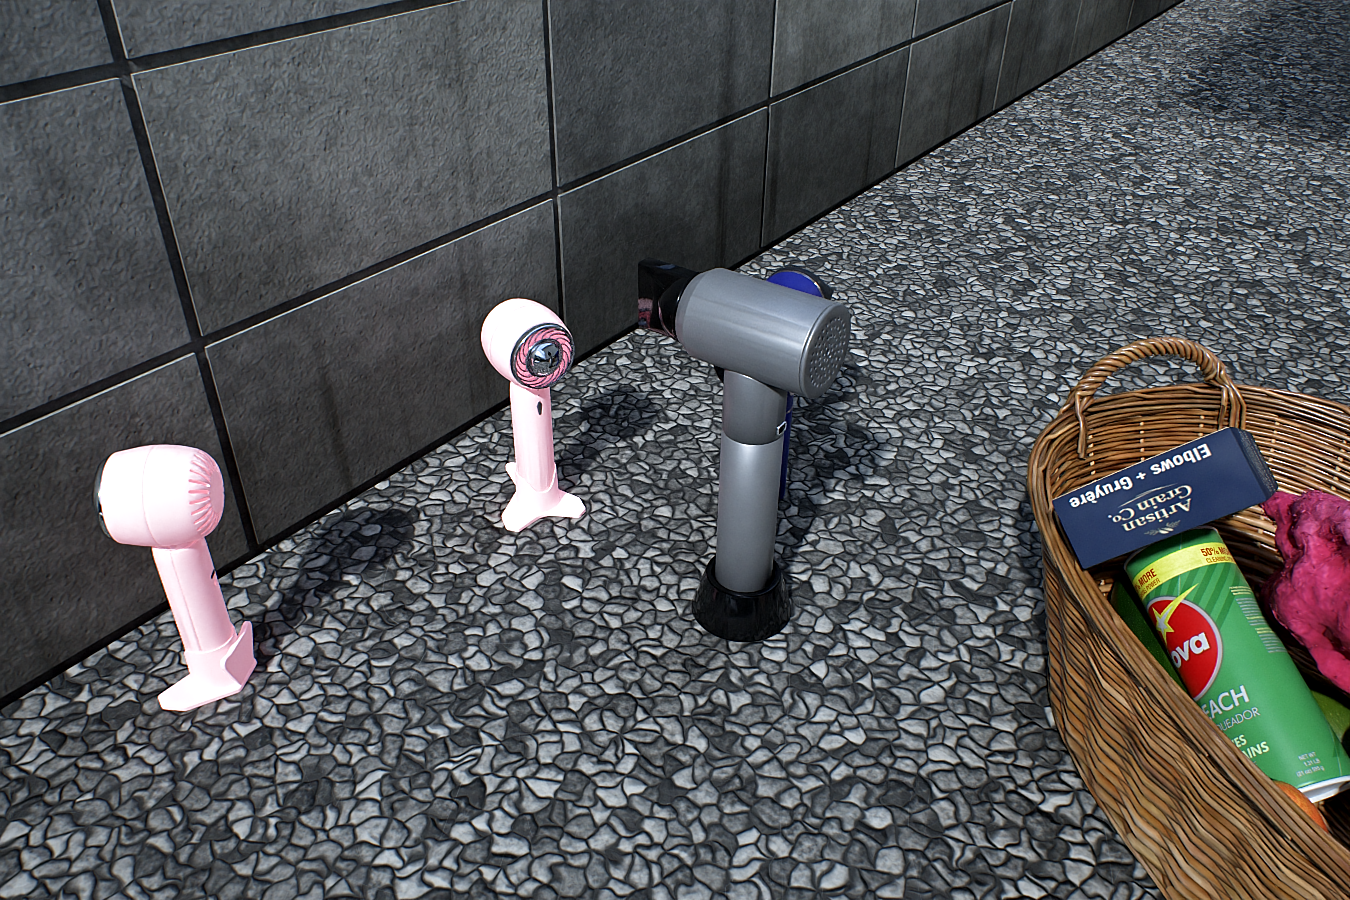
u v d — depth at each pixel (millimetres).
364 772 721
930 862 667
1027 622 848
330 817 691
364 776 718
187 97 720
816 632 836
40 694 776
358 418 949
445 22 875
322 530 937
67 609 780
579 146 1063
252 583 879
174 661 805
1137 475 604
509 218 1017
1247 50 2401
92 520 771
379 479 1001
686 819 692
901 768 727
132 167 706
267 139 780
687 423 1087
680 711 768
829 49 1400
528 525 945
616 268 1184
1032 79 2083
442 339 1001
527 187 1023
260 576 886
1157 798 615
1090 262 1428
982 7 1761
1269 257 1447
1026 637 834
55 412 722
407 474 1009
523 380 855
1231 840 549
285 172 802
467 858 666
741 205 1355
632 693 782
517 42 947
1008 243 1479
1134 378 1171
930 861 667
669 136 1180
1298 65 2295
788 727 756
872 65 1516
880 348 1223
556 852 670
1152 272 1403
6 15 616
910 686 790
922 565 905
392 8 832
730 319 691
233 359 822
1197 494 588
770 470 759
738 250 1388
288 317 850
